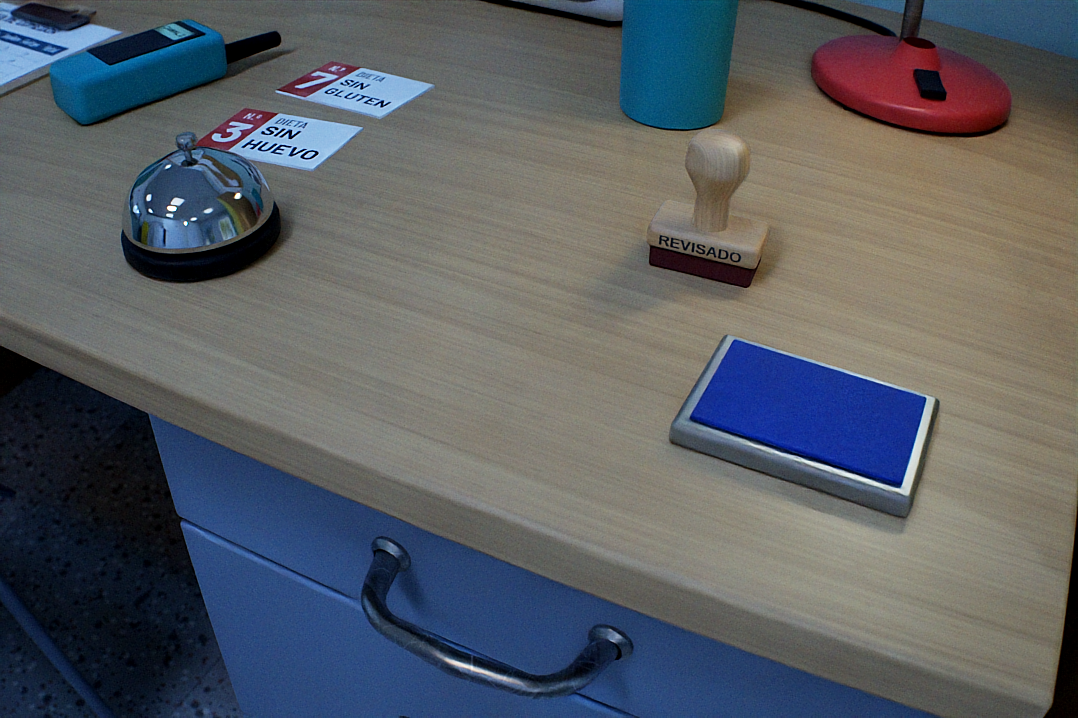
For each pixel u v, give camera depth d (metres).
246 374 0.447
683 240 0.503
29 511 1.359
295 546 0.515
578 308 0.491
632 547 0.374
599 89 0.697
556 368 0.455
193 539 0.565
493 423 0.426
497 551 0.399
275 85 0.697
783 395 0.424
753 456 0.401
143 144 0.626
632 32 0.623
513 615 0.462
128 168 0.600
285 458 0.430
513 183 0.587
